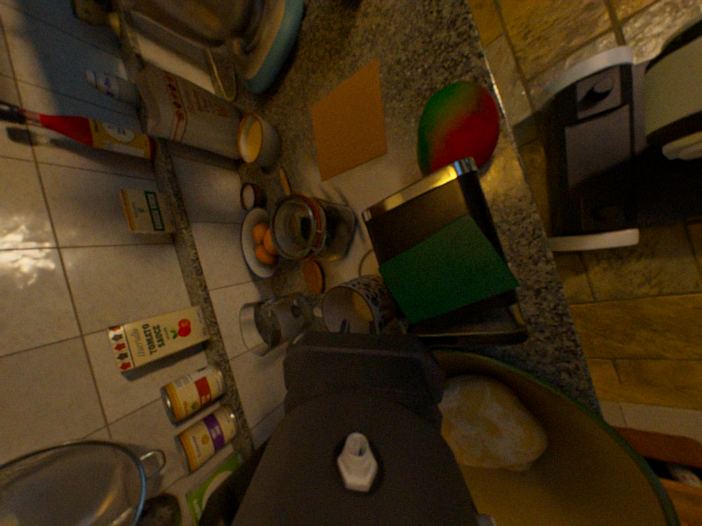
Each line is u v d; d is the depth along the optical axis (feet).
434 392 0.442
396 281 0.540
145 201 1.190
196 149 1.435
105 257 1.119
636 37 1.968
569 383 0.657
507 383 0.728
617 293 2.339
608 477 0.505
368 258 1.042
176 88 1.154
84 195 1.112
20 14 1.079
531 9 2.352
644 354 2.292
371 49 0.854
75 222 1.063
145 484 0.837
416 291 0.512
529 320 0.692
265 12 1.002
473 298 0.438
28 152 0.996
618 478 0.479
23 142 0.991
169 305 1.286
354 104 0.937
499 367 0.685
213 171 1.495
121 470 0.942
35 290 0.920
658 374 2.253
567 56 2.258
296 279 1.436
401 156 0.856
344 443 0.205
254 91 1.238
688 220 1.977
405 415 0.240
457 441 0.707
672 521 0.389
